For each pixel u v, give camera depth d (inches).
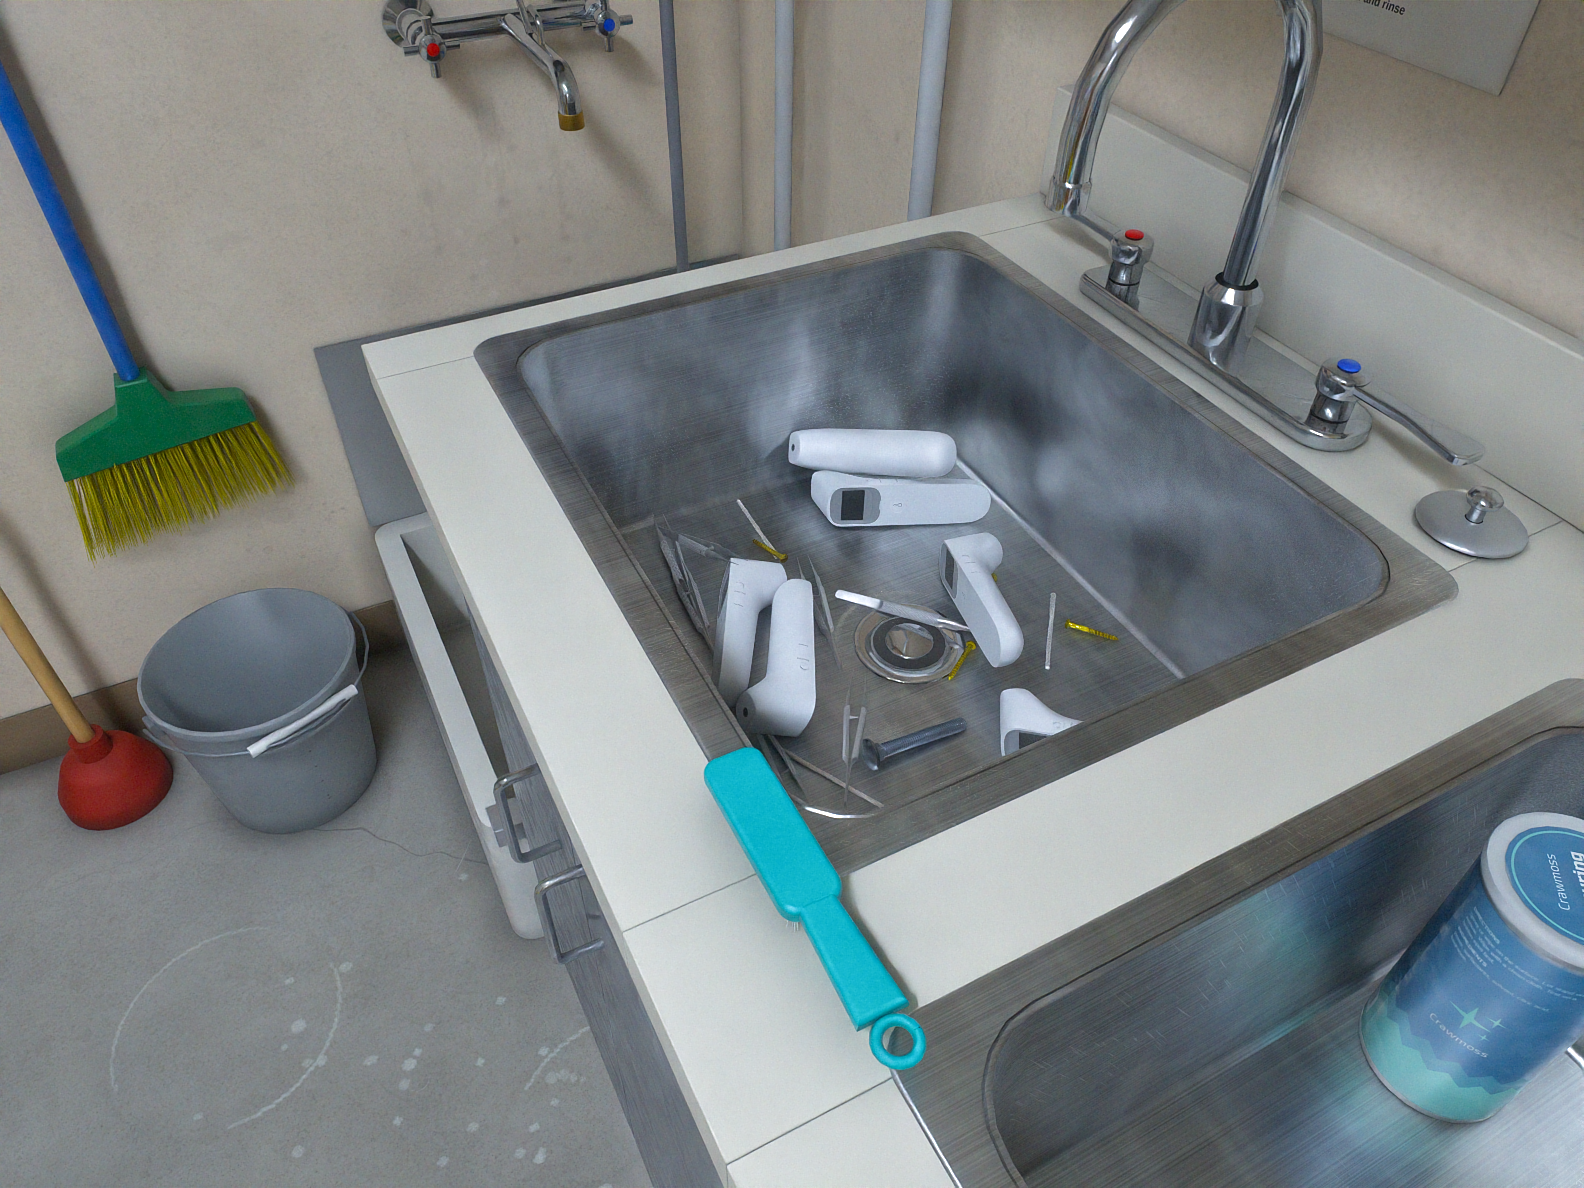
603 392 32.62
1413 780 19.86
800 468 38.00
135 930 56.39
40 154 44.56
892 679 31.16
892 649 31.92
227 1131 49.23
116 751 60.48
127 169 47.97
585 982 42.47
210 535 60.45
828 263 34.21
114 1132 49.14
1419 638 22.61
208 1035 52.43
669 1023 16.53
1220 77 31.09
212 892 58.04
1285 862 18.58
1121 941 17.49
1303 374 28.89
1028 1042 17.28
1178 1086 22.86
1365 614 23.00
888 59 45.46
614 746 20.37
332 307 55.83
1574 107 23.27
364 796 62.63
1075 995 17.04
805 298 33.97
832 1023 16.56
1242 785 19.85
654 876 18.37
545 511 25.35
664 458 35.07
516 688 21.39
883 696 30.76
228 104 48.22
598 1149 48.86
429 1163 48.35
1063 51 36.31
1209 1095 22.82
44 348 50.84
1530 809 22.15
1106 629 32.77
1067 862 18.64
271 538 62.28
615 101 55.99
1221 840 18.99
